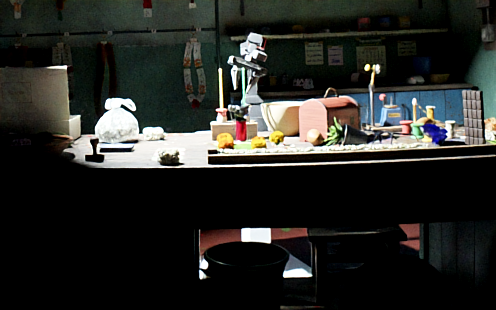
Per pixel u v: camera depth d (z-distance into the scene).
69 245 1.848
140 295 1.806
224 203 1.775
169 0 4.430
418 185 1.702
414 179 1.705
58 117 2.392
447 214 1.683
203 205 1.782
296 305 2.140
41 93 2.393
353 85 4.088
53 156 1.995
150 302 1.801
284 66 4.282
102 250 1.834
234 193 1.773
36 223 1.844
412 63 4.161
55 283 1.843
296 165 1.755
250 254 2.132
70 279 1.838
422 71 3.967
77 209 1.831
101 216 1.820
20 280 1.859
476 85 3.695
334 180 1.737
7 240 1.875
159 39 4.417
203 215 1.780
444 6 4.162
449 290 2.077
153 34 4.426
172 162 1.838
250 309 1.894
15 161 1.951
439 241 2.199
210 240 3.423
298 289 2.282
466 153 1.721
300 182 1.750
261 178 1.766
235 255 2.136
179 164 1.844
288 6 4.312
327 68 4.240
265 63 4.301
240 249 2.144
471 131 1.853
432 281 1.816
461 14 3.912
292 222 1.743
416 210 1.697
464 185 1.683
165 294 1.797
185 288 1.785
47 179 1.852
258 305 1.895
